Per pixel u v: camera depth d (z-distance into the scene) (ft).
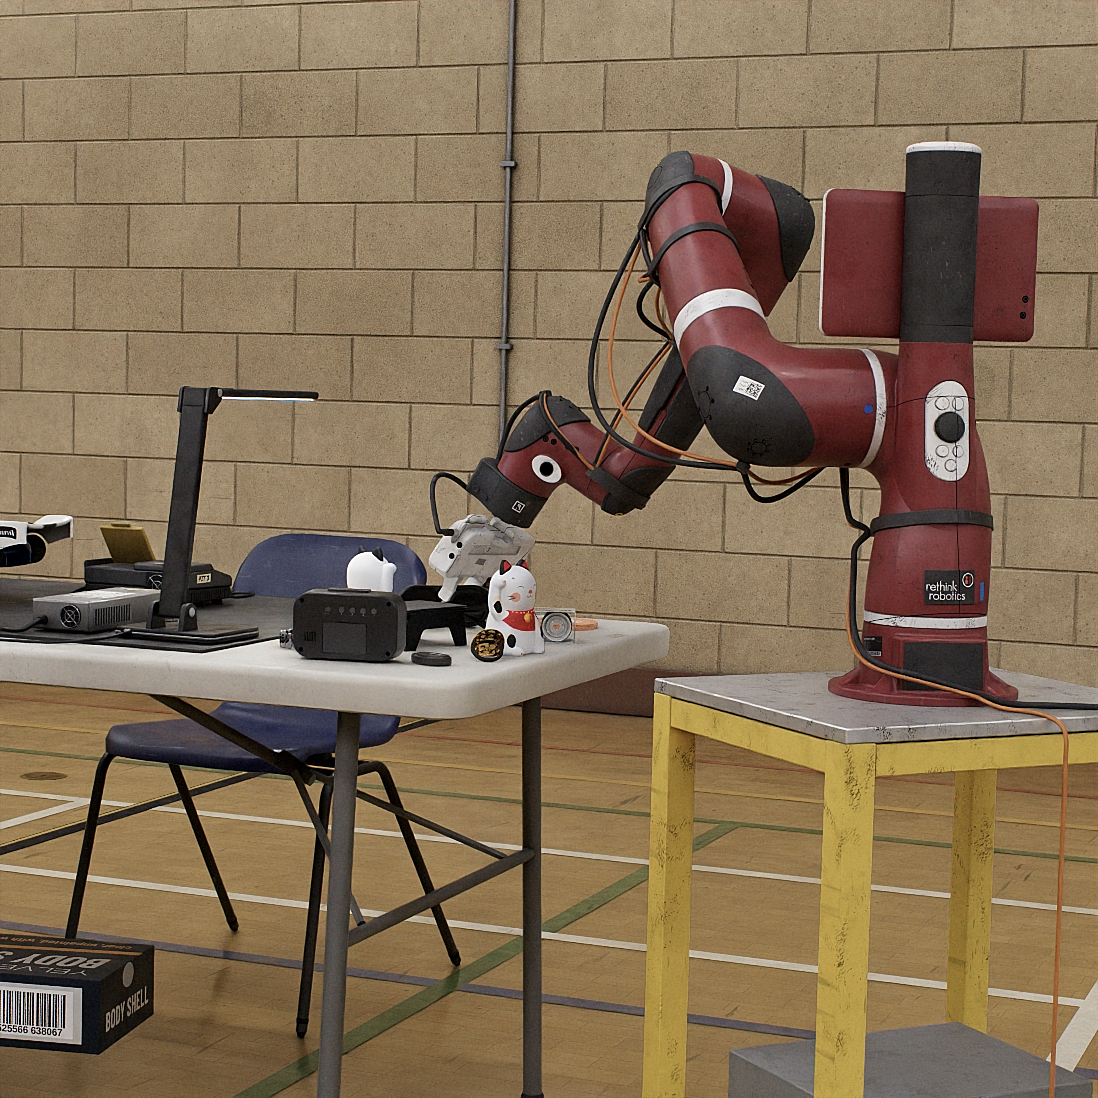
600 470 9.792
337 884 8.882
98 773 12.978
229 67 25.723
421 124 24.859
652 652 10.375
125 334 26.457
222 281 25.923
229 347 25.940
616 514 9.911
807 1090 8.067
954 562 8.070
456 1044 12.104
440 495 25.038
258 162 25.655
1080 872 16.905
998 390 22.636
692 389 8.404
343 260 25.322
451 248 24.811
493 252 24.626
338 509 25.530
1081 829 18.584
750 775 20.742
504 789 19.700
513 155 24.468
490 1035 12.286
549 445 9.906
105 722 22.884
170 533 9.430
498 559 10.266
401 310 25.085
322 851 12.275
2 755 20.779
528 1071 10.905
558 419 9.901
